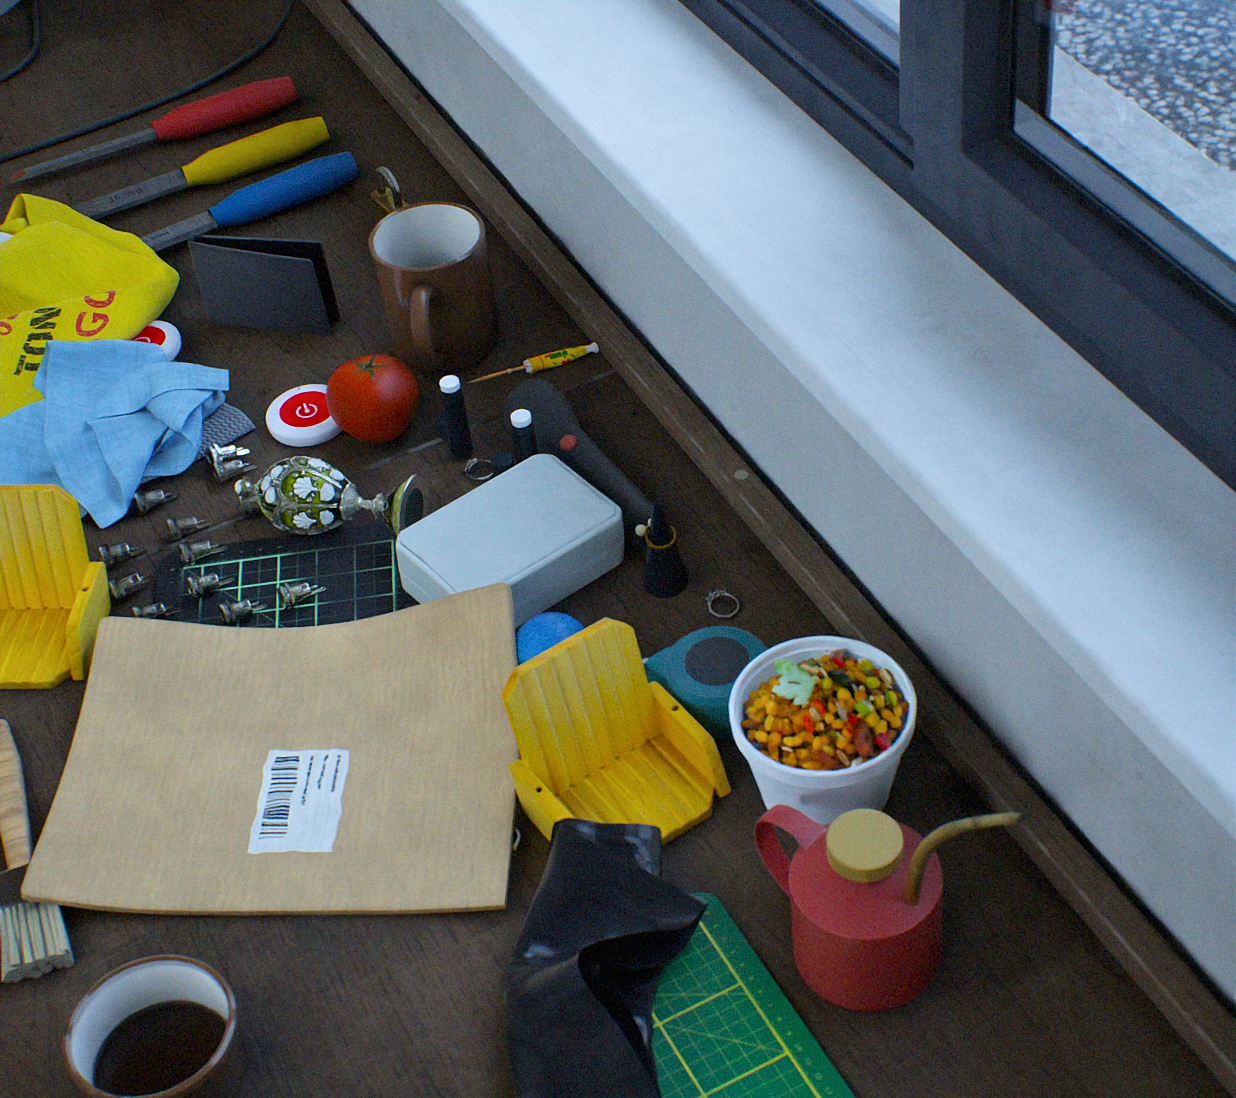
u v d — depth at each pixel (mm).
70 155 1806
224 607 1387
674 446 1493
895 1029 1138
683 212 1350
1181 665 1040
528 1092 1109
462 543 1372
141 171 1805
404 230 1572
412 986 1183
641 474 1475
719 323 1420
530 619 1320
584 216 1587
